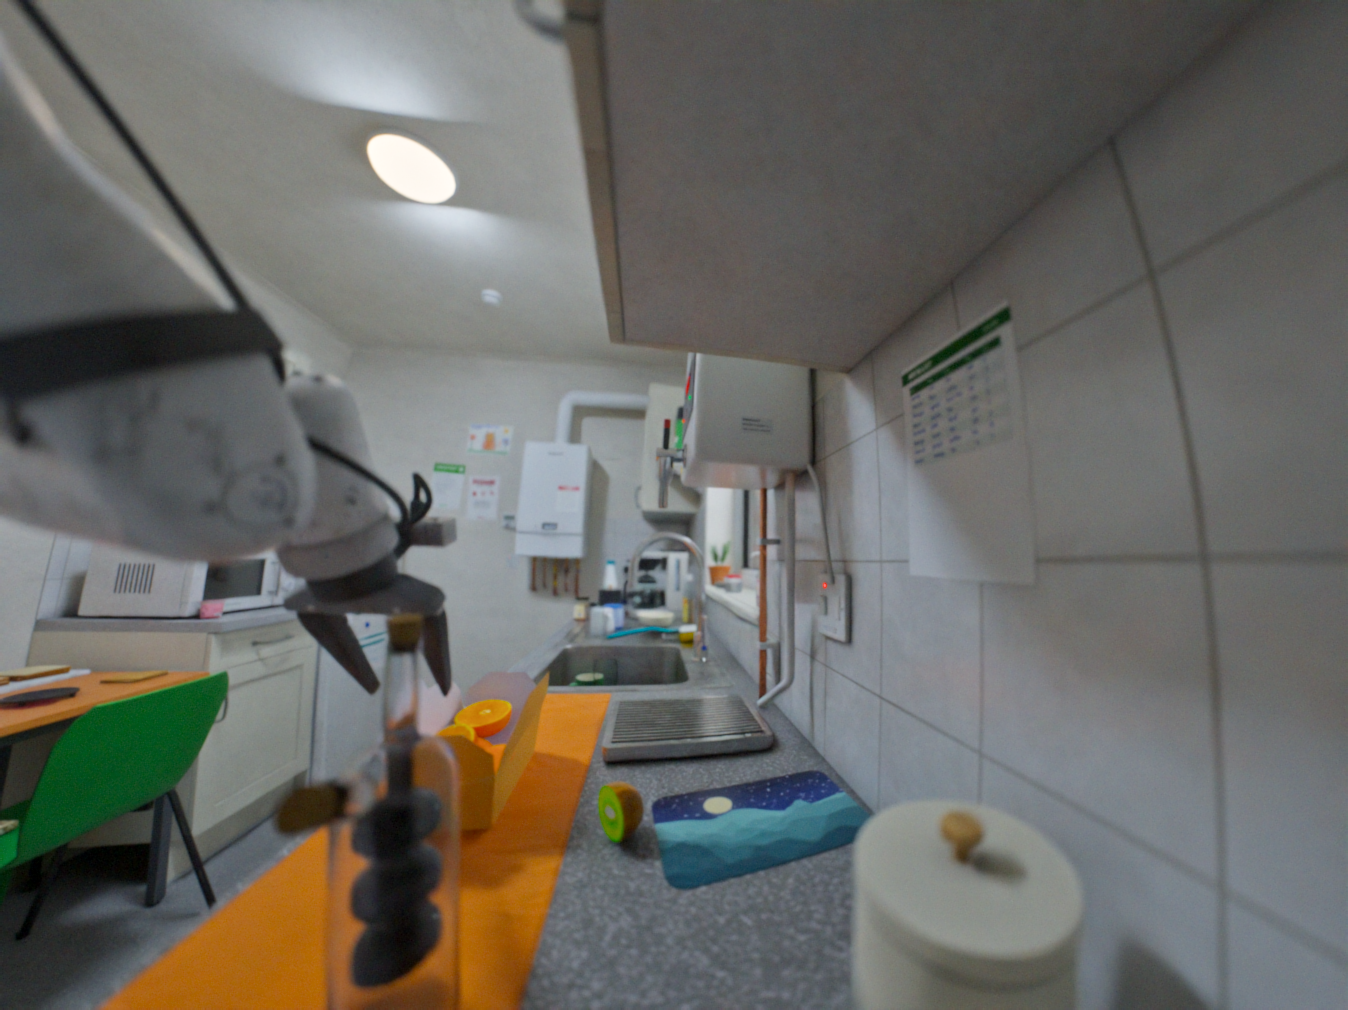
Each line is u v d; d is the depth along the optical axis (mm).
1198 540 161
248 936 214
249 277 1578
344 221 1361
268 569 1435
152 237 120
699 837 368
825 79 180
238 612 1312
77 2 665
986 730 276
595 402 2598
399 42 832
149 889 914
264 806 1324
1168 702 166
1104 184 201
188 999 175
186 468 128
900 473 415
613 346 2552
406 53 857
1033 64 165
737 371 621
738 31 159
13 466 119
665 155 224
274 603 1462
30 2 119
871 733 431
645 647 1280
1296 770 121
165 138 968
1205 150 153
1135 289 188
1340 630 115
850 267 331
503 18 811
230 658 1183
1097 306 210
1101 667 201
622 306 398
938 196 251
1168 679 168
